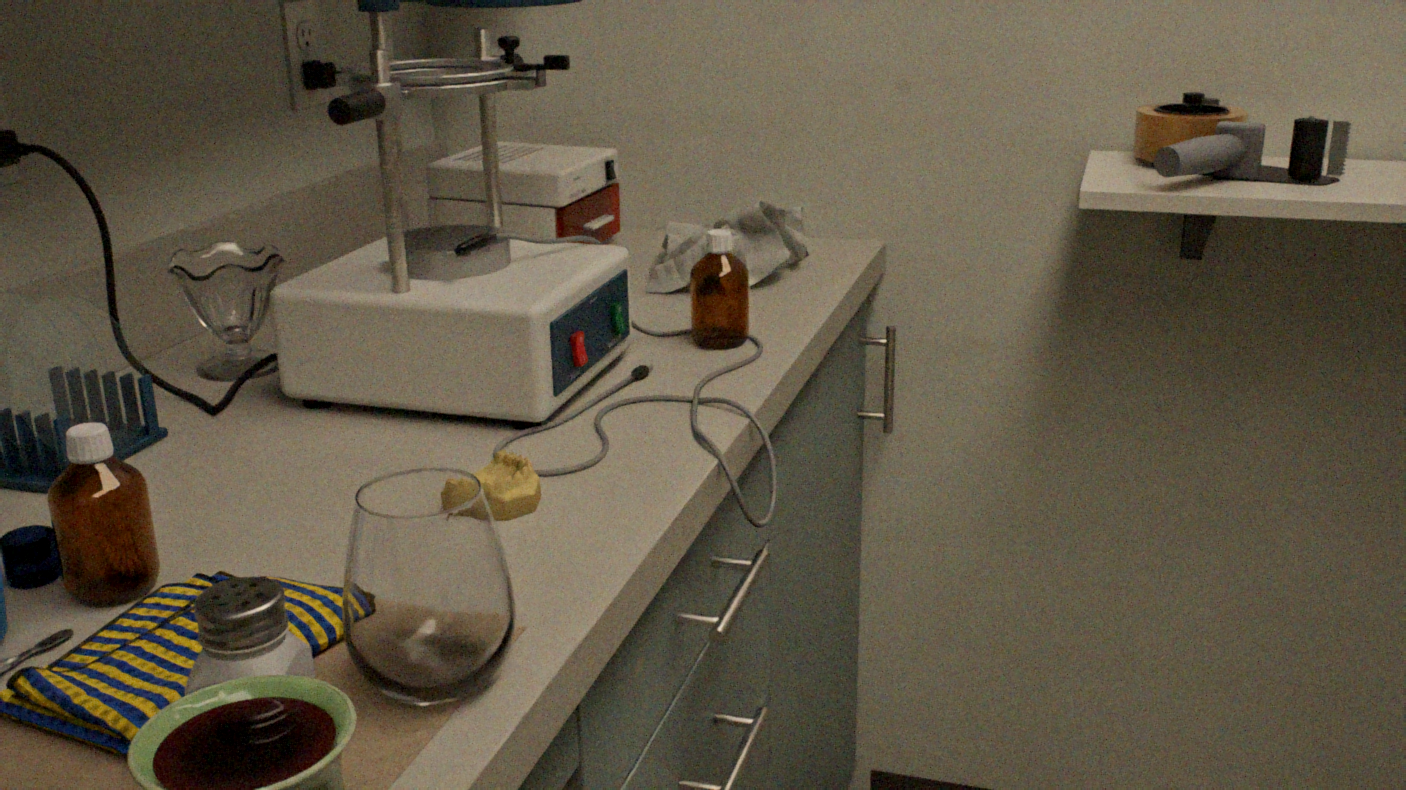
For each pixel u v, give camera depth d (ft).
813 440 4.803
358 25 5.282
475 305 3.495
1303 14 4.797
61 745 2.274
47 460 3.264
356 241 5.289
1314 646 5.533
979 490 5.731
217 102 4.513
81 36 3.912
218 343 4.339
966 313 5.498
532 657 2.522
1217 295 5.193
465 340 3.524
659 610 3.261
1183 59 4.957
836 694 5.691
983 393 5.588
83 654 2.470
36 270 3.825
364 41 5.332
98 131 4.007
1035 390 5.520
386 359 3.613
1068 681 5.901
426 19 5.759
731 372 4.006
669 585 3.320
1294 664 5.582
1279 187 4.432
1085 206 4.456
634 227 5.770
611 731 3.003
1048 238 5.306
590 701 2.858
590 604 2.707
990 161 5.274
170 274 4.273
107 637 2.525
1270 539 5.441
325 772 1.866
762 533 4.193
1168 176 4.352
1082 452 5.548
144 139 4.196
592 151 5.335
